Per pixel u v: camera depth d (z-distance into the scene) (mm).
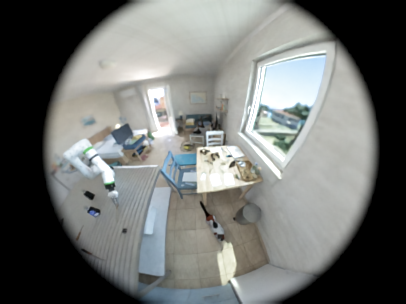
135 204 525
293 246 299
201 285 300
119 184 642
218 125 2598
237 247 692
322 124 263
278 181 633
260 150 964
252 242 720
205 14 289
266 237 639
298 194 418
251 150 1090
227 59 1331
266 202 765
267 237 624
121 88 2166
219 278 377
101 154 1397
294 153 531
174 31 486
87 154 350
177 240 744
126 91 2213
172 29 445
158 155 2234
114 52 413
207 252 653
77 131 907
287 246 350
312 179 331
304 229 284
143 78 2043
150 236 601
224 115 2169
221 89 2163
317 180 296
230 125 1809
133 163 1868
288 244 351
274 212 625
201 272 438
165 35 520
